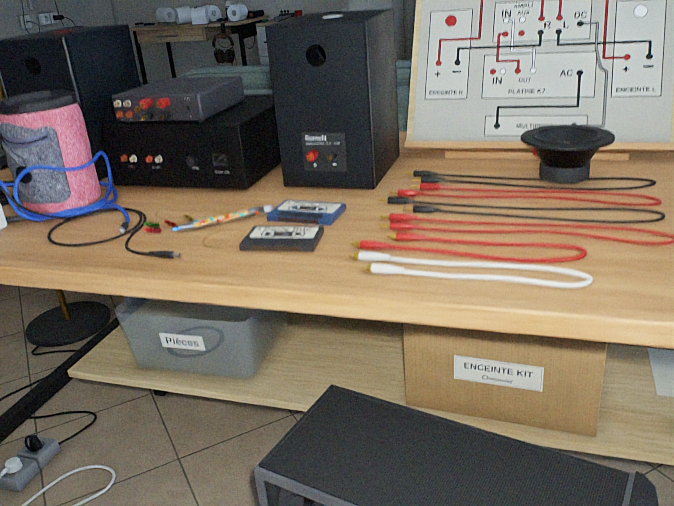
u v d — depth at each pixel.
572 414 1.097
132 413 1.744
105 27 1.182
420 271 0.725
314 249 0.814
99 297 2.394
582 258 0.735
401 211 0.914
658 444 1.074
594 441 1.093
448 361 1.142
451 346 1.127
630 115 1.041
